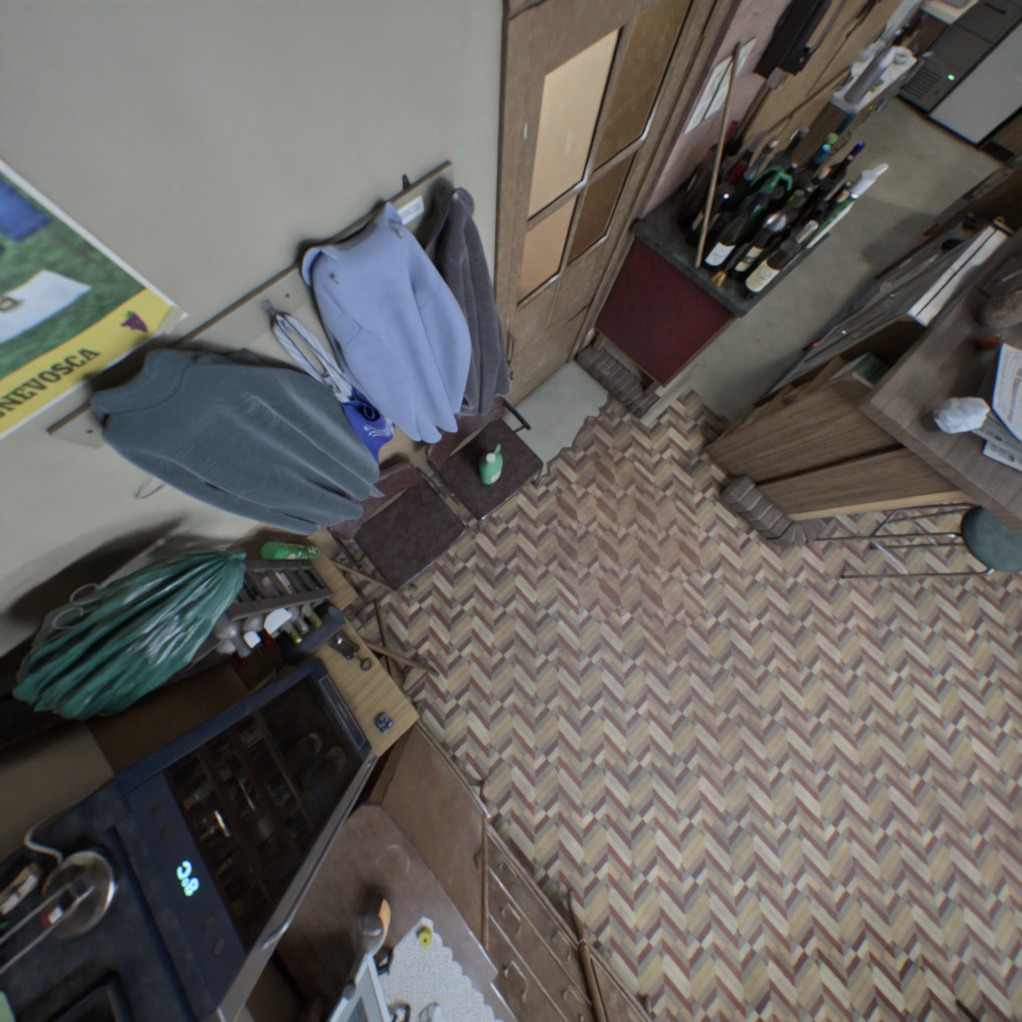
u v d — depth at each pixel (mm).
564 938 1518
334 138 562
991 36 2747
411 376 1100
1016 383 1293
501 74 668
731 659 2132
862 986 1770
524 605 2207
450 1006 1053
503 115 724
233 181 515
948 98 3041
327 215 643
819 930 1823
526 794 1967
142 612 761
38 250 430
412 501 1891
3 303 440
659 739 2030
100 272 486
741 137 1543
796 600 2214
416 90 593
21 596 798
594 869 1885
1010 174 2093
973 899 1853
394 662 2128
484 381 1307
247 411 705
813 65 1475
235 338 678
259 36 430
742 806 1952
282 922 685
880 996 1760
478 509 1870
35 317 470
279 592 1207
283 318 670
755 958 1796
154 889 597
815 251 2861
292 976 1071
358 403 1015
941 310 1543
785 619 2186
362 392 1017
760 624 2179
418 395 1222
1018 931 1821
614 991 1516
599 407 2530
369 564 2267
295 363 848
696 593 2224
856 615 2192
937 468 1346
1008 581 2241
